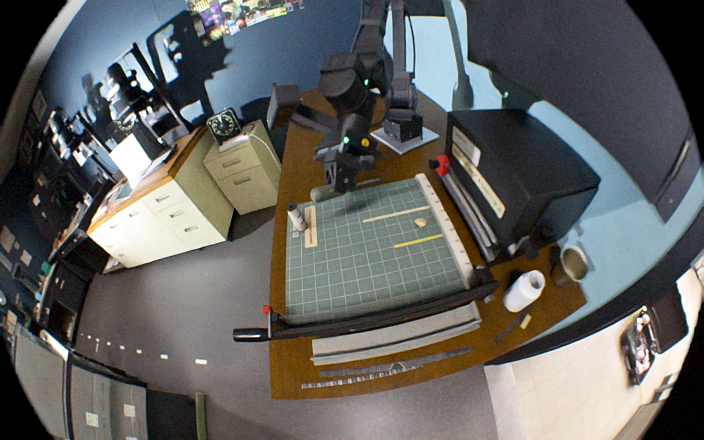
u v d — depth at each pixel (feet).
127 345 3.690
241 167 4.469
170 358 3.447
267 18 2.992
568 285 0.960
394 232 1.398
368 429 2.401
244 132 4.493
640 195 0.384
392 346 0.977
